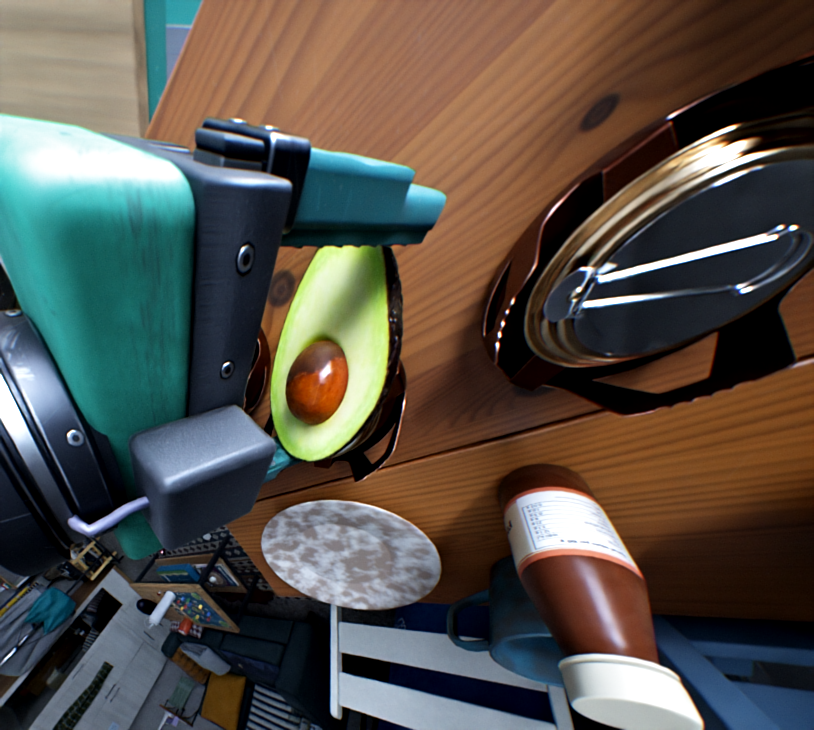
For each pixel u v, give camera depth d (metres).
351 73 0.133
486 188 0.138
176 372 0.061
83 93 0.208
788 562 0.179
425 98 0.129
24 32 0.201
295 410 0.134
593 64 0.109
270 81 0.145
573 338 0.125
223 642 2.073
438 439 0.222
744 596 0.202
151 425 0.068
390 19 0.121
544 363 0.146
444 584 0.320
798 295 0.121
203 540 1.888
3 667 2.144
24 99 0.226
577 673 0.130
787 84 0.096
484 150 0.131
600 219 0.112
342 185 0.063
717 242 0.096
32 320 0.061
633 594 0.136
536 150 0.126
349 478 0.283
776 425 0.146
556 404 0.178
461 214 0.146
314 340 0.130
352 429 0.122
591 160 0.122
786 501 0.162
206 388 0.070
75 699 2.703
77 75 0.203
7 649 2.172
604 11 0.102
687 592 0.216
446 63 0.122
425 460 0.237
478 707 0.528
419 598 0.327
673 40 0.101
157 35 0.194
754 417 0.147
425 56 0.123
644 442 0.172
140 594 2.041
